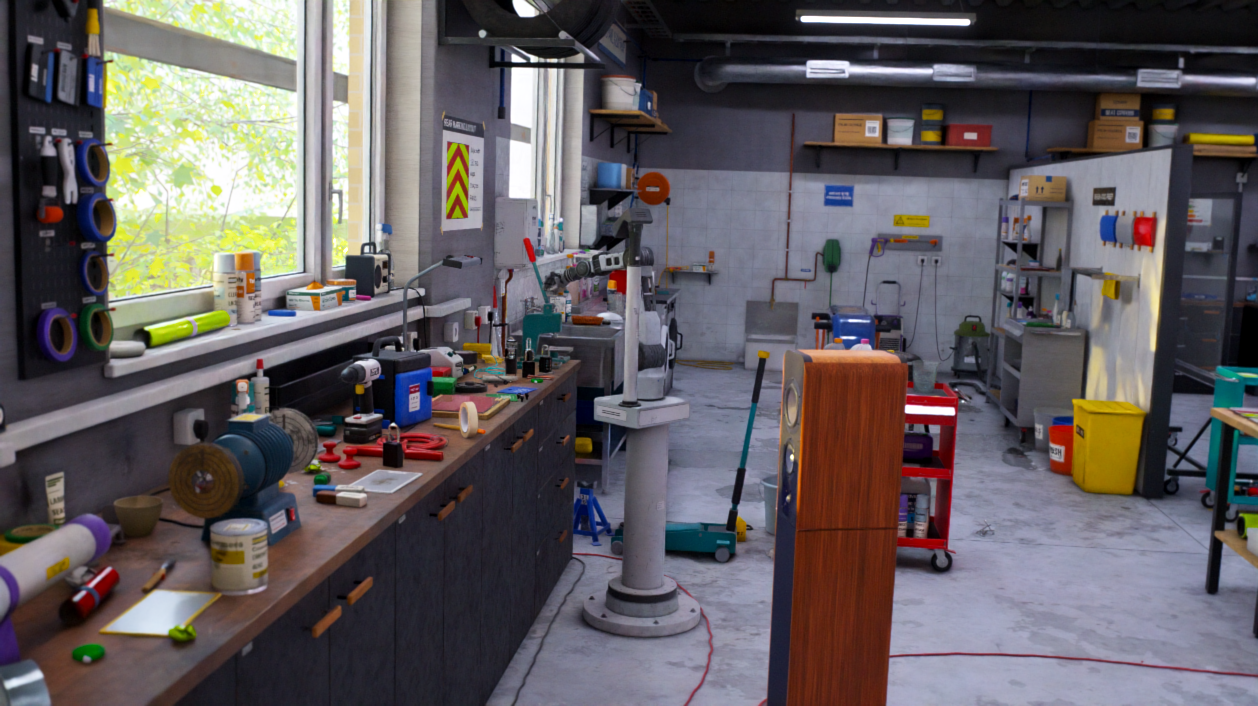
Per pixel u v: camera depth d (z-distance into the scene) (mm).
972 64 11430
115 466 2794
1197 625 4992
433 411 4028
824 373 3293
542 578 4917
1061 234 9728
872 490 3362
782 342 12067
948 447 5656
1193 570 5769
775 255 12477
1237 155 11410
